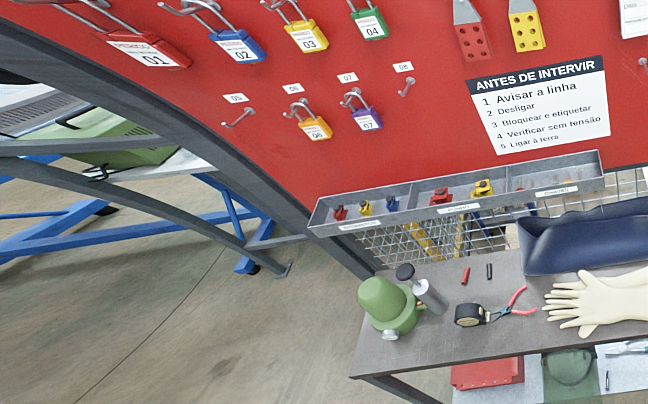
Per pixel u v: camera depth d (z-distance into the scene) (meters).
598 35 0.670
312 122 0.719
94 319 2.454
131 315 2.424
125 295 2.524
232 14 0.603
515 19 0.615
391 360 1.023
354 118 0.719
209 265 2.565
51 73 0.694
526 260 1.072
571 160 0.892
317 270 2.395
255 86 0.691
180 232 2.800
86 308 2.512
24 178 1.715
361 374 1.012
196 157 1.821
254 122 0.747
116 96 0.719
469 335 1.032
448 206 0.849
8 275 2.762
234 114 0.732
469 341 1.022
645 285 0.997
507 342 1.004
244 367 2.080
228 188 2.367
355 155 0.831
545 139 0.839
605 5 0.633
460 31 0.619
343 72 0.684
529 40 0.634
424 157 0.851
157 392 2.105
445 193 0.877
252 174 0.867
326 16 0.610
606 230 1.124
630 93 0.767
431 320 1.077
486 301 1.085
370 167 0.861
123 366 2.234
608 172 0.979
